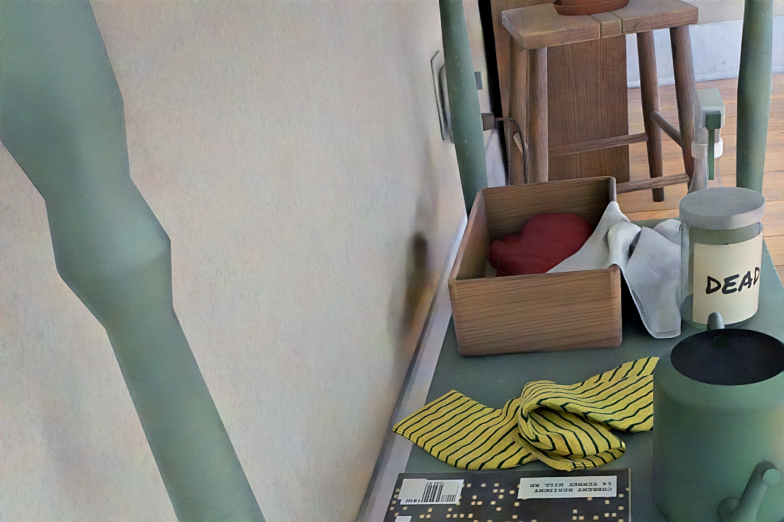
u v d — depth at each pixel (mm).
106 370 413
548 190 1092
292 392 654
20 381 352
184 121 494
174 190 482
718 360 675
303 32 693
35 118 264
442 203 1253
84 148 276
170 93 479
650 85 1579
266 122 615
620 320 890
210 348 522
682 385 599
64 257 299
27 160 276
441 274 1230
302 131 687
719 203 845
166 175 473
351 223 813
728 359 673
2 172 342
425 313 1120
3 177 343
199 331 509
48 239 371
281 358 634
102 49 274
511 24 1392
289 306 652
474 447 786
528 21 1374
